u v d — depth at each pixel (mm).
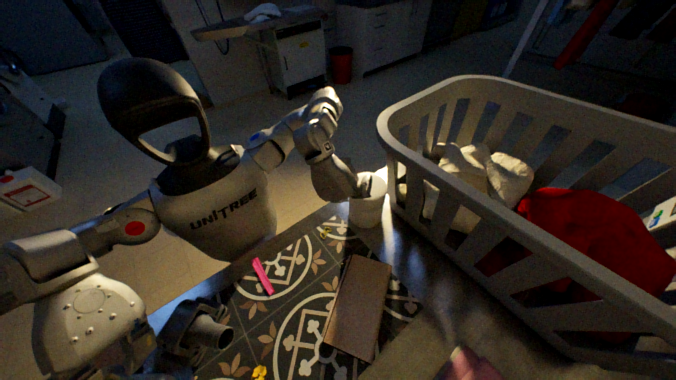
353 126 2489
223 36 2059
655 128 401
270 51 2664
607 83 2852
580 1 1614
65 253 249
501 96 561
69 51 4118
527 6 5757
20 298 228
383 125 447
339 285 477
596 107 452
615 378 372
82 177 2132
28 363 1169
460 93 592
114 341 258
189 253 1542
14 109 2126
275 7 2259
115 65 281
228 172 430
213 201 422
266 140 475
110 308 264
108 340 253
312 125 379
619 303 230
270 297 479
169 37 2316
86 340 239
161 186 402
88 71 4097
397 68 3515
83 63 4299
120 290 280
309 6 2475
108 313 261
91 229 355
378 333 416
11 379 1128
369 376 388
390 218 602
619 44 2722
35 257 230
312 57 2783
